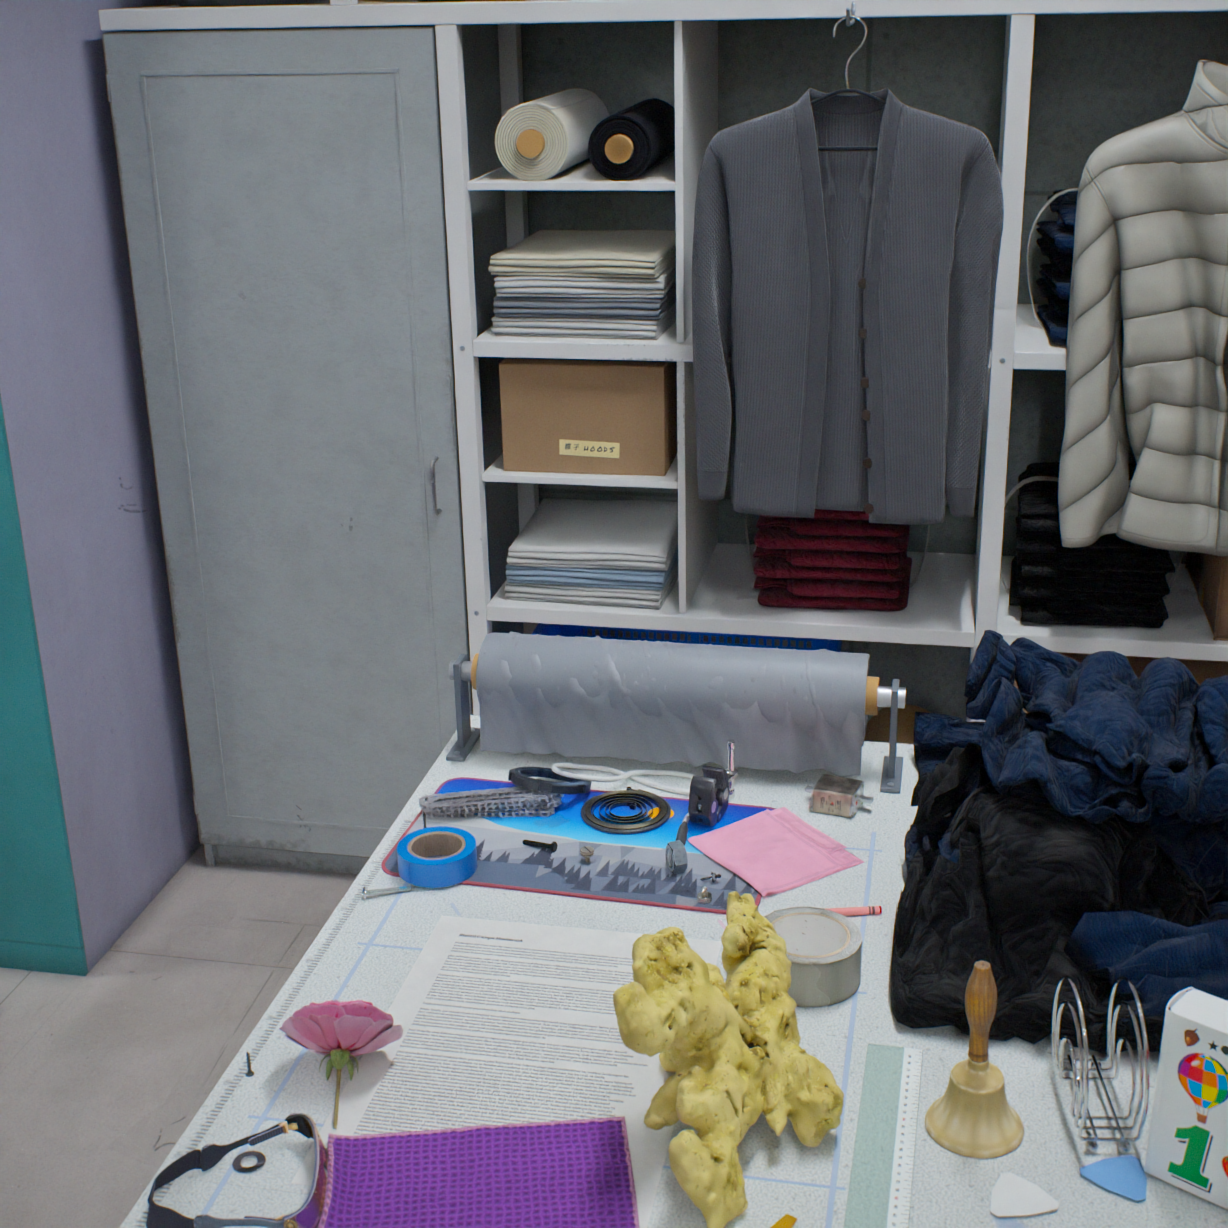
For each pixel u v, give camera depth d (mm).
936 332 2687
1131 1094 1400
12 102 2727
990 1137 1389
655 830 1917
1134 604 2952
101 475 3073
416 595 3146
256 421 3089
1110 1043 1481
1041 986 1534
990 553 2893
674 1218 1327
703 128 2981
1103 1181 1350
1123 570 2899
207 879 3433
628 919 1746
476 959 1681
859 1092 1470
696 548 3150
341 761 3306
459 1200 1348
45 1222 2494
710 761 2041
